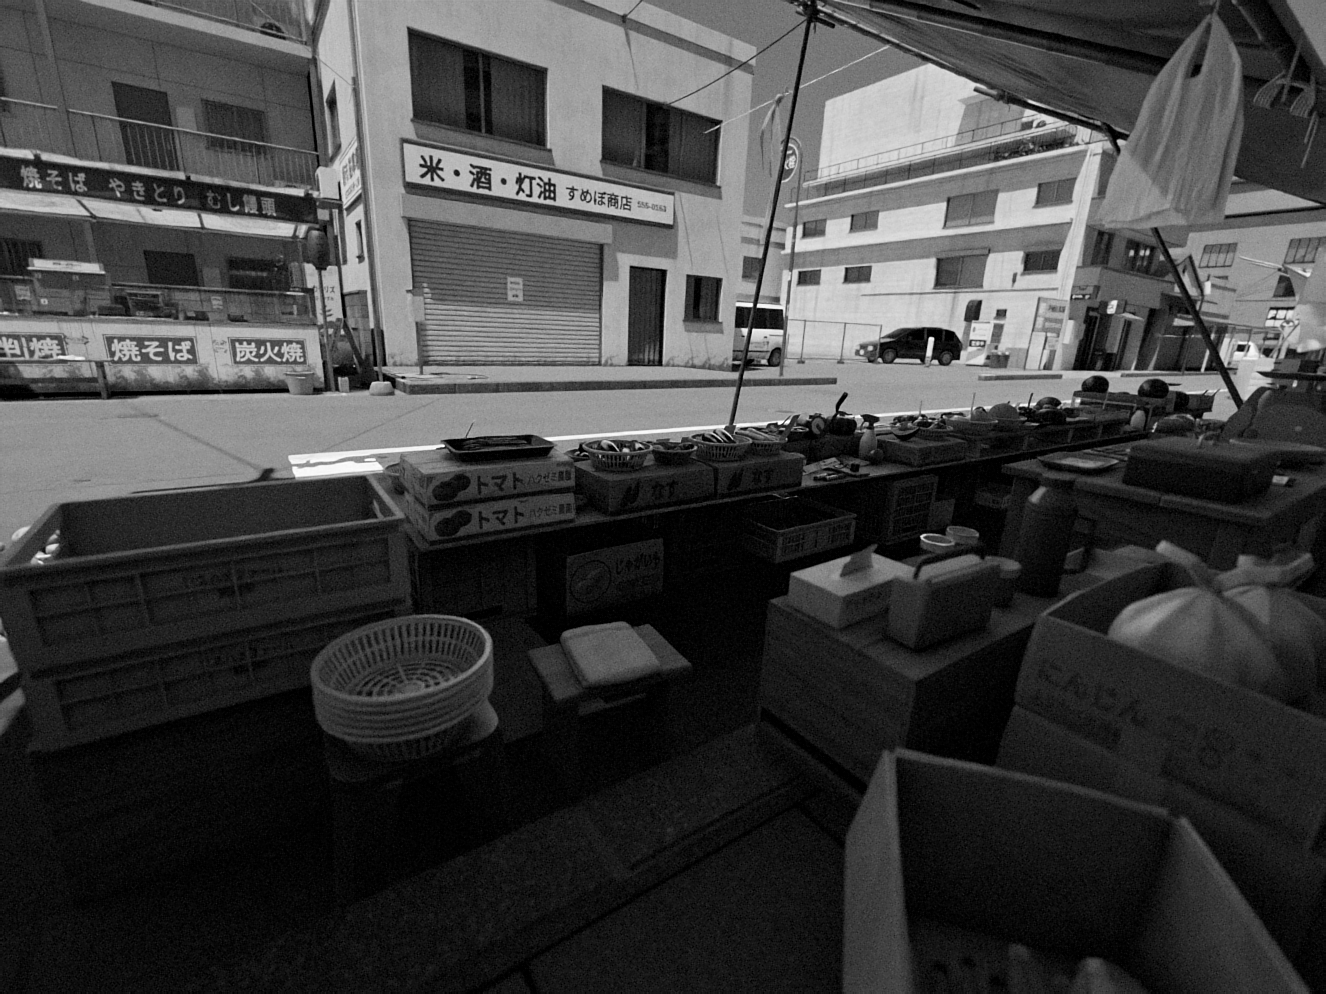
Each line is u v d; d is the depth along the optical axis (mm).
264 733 1038
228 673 966
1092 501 1319
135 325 6486
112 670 880
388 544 1050
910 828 795
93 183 5946
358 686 986
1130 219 1273
